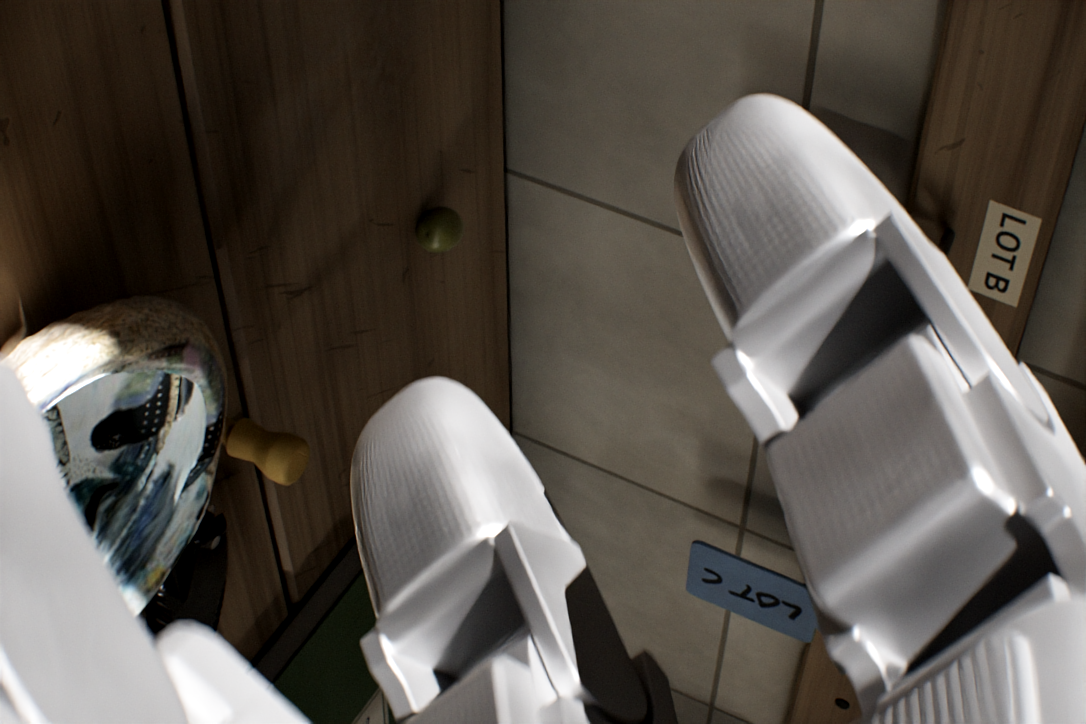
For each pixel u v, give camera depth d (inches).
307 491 27.78
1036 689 4.29
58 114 17.92
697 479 34.57
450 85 26.98
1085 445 28.13
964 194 24.54
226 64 20.71
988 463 5.61
